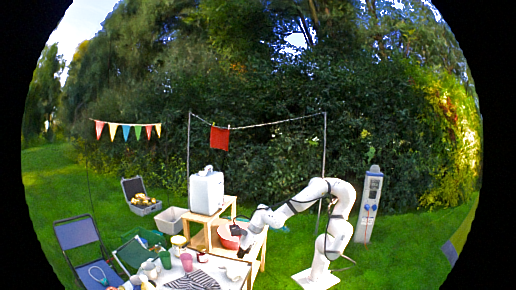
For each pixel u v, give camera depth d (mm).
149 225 2326
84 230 773
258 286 1432
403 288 854
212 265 987
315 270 852
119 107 5217
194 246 1208
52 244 783
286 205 958
